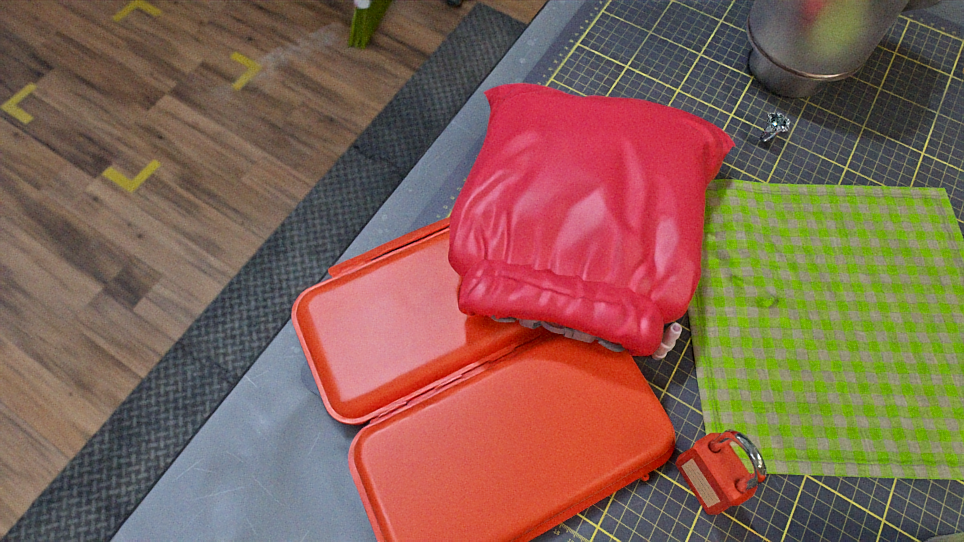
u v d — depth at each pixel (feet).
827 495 1.364
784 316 1.545
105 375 4.467
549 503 1.268
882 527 1.337
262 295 4.731
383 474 1.279
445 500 1.263
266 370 1.482
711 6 2.044
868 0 1.514
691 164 1.466
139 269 4.850
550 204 1.367
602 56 1.938
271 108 5.589
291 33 6.007
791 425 1.427
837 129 1.822
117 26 6.014
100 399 4.389
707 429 1.420
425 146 5.384
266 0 6.204
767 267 1.596
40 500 4.061
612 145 1.436
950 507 1.357
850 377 1.481
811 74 1.725
